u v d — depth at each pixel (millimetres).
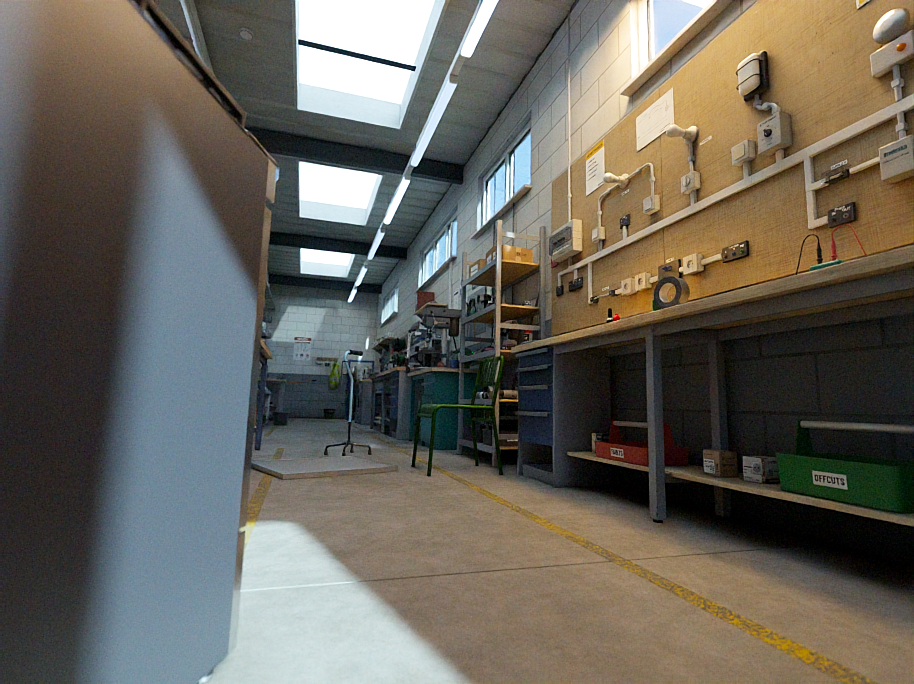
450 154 6025
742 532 1835
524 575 1305
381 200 7505
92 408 527
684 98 2474
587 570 1358
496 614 1056
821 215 1766
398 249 9686
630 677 822
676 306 1864
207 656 757
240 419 846
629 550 1562
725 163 2198
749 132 2086
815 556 1551
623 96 3050
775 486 1671
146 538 615
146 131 601
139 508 602
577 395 2857
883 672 860
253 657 853
